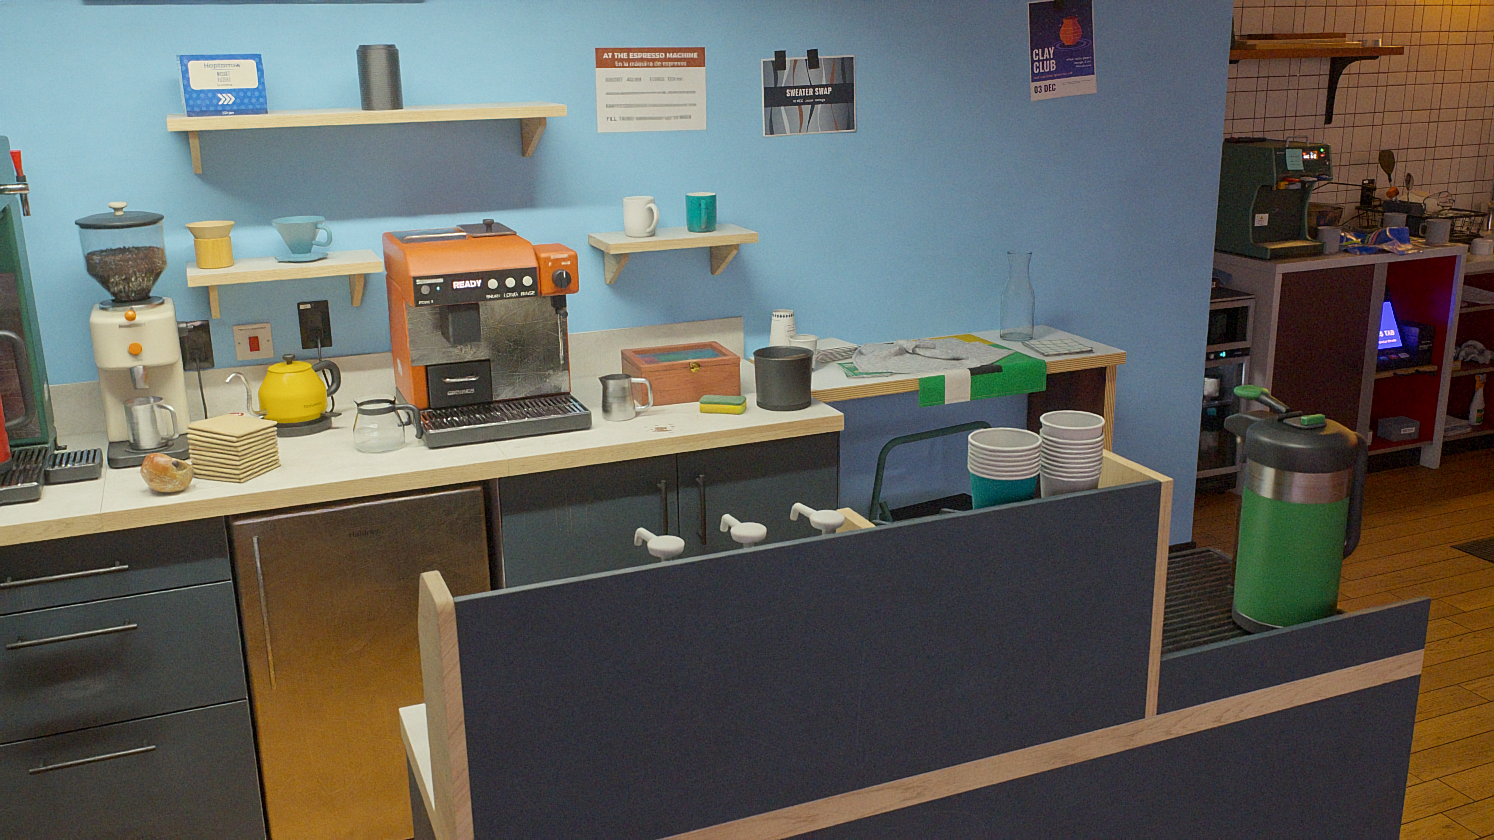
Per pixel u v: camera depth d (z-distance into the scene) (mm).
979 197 3947
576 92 3411
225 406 3255
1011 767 1704
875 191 3810
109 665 2710
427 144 3301
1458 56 5990
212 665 2791
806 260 3779
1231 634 1990
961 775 1675
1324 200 5894
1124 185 4137
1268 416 1994
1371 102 5860
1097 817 1785
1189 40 4098
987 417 4152
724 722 1519
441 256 2957
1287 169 5037
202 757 2831
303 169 3204
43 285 3050
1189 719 1807
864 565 1541
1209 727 1825
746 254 3703
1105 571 1684
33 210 3005
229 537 3349
